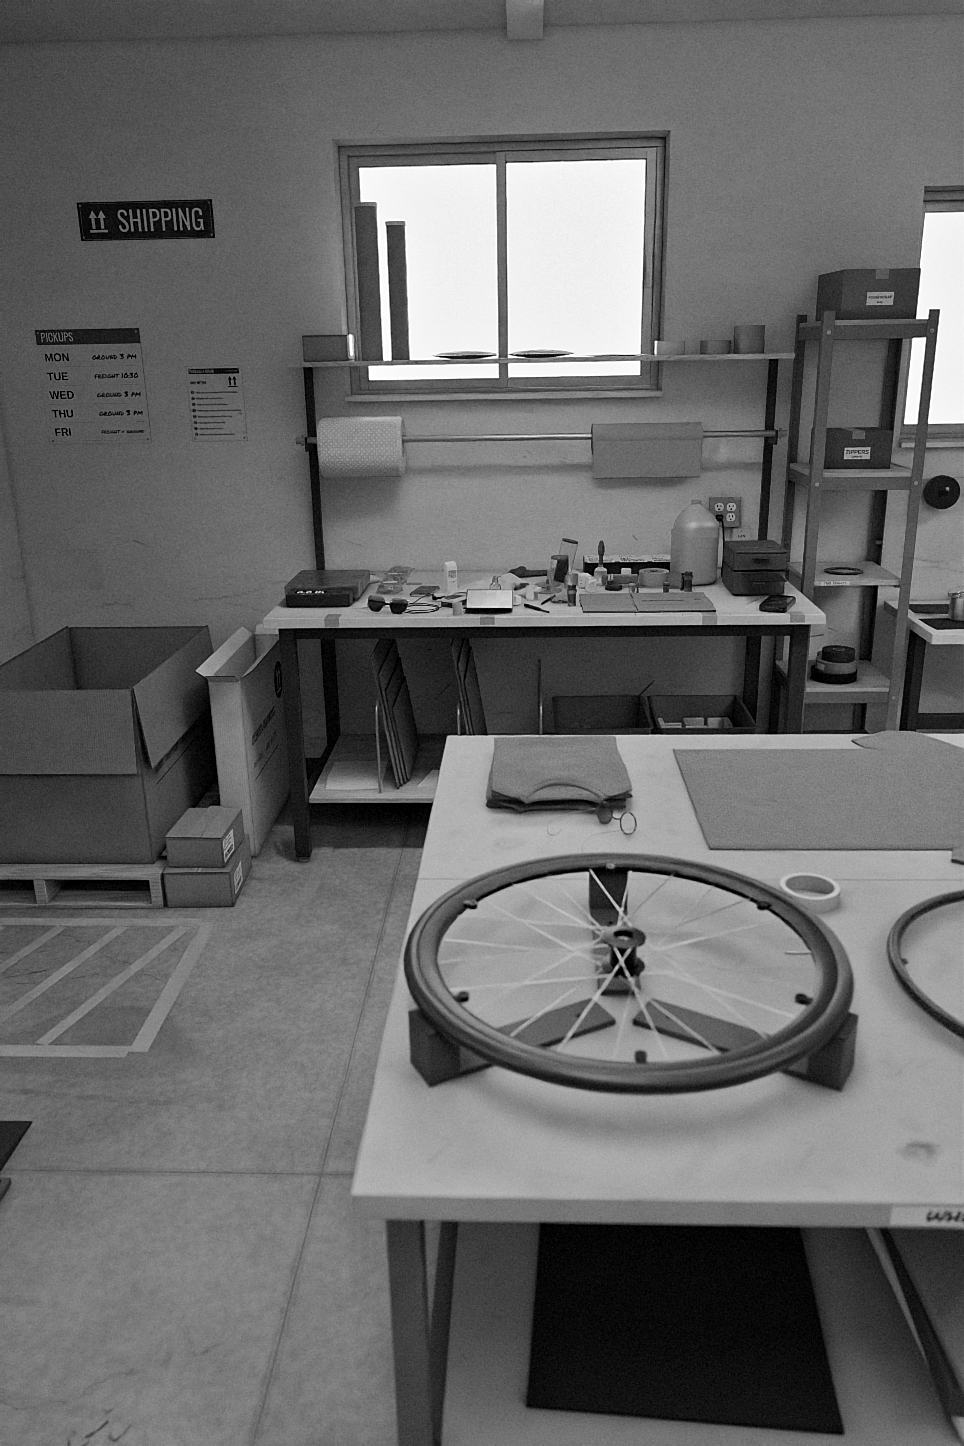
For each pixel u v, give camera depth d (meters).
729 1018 1.484
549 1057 1.249
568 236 4.131
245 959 3.312
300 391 4.206
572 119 3.877
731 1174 1.203
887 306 3.706
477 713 4.129
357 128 3.913
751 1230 1.695
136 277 4.100
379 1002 3.079
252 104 3.902
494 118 3.886
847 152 3.875
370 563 4.406
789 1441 1.376
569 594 3.703
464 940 1.693
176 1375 1.960
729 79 3.818
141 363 4.193
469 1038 1.287
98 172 3.992
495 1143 1.257
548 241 4.139
